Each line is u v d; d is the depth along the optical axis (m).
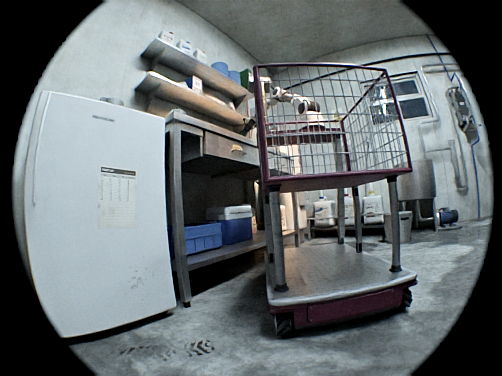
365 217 2.192
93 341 0.454
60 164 0.467
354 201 1.012
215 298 0.945
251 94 2.172
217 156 1.124
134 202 0.683
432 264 0.896
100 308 0.506
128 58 1.217
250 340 0.577
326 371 0.383
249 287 1.077
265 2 1.771
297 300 0.557
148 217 0.724
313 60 2.872
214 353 0.508
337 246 1.213
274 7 1.852
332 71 2.706
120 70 1.172
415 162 1.712
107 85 1.098
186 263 0.867
